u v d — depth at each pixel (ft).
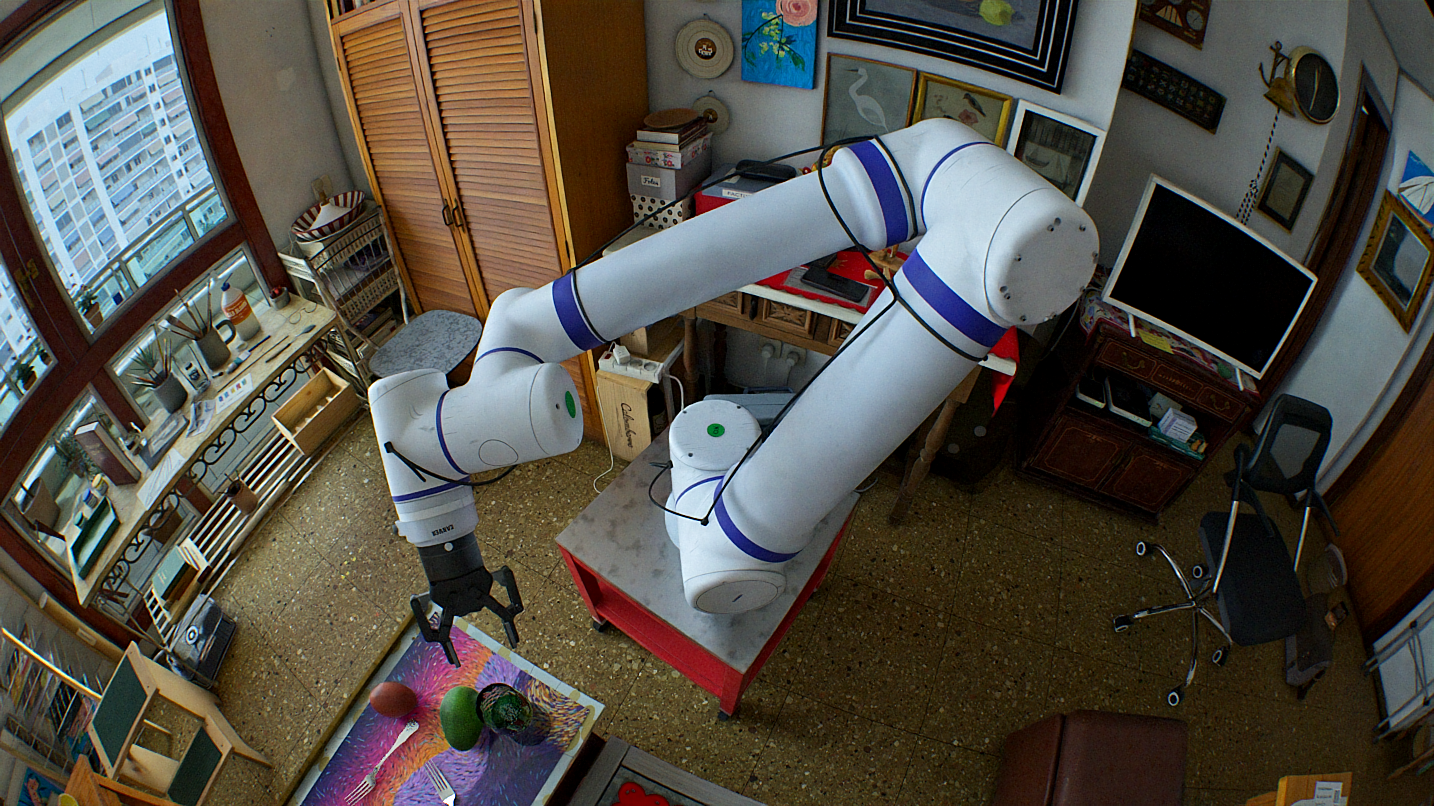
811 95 3.824
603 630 4.657
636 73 4.094
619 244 4.421
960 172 1.412
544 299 1.975
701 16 3.680
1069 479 5.271
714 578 2.360
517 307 2.016
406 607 4.771
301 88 4.202
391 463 1.731
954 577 4.938
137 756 2.238
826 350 4.268
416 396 1.746
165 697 2.525
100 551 2.497
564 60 3.252
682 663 3.852
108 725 1.943
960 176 1.408
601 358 5.176
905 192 1.630
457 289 5.496
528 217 4.262
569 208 4.033
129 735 1.992
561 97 3.407
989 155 1.372
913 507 5.569
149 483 3.096
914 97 3.438
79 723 2.003
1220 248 2.916
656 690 4.304
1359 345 3.077
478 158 4.030
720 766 3.808
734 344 6.205
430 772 1.931
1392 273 2.034
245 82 3.492
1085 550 4.973
